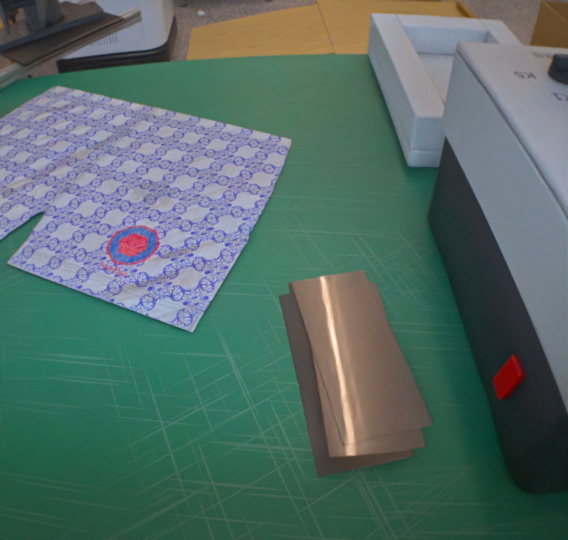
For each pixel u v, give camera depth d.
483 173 0.349
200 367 0.395
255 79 0.687
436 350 0.394
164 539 0.314
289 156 0.565
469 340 0.392
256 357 0.399
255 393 0.379
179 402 0.377
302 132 0.595
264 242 0.479
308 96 0.651
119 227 0.498
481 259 0.362
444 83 0.628
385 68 0.622
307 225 0.491
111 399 0.381
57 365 0.402
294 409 0.369
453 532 0.305
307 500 0.326
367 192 0.520
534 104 0.308
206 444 0.355
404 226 0.485
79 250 0.481
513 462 0.314
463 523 0.308
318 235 0.482
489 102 0.328
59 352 0.410
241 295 0.439
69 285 0.453
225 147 0.576
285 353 0.400
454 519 0.310
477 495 0.319
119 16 0.815
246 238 0.480
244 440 0.355
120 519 0.322
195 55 2.582
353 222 0.491
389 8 2.696
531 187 0.282
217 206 0.510
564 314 0.254
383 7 2.707
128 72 0.726
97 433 0.363
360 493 0.327
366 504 0.322
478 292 0.370
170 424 0.366
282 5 3.047
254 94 0.659
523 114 0.300
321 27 2.525
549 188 0.265
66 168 0.570
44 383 0.392
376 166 0.548
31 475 0.343
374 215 0.497
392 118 0.601
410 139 0.527
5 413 0.375
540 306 0.279
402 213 0.497
